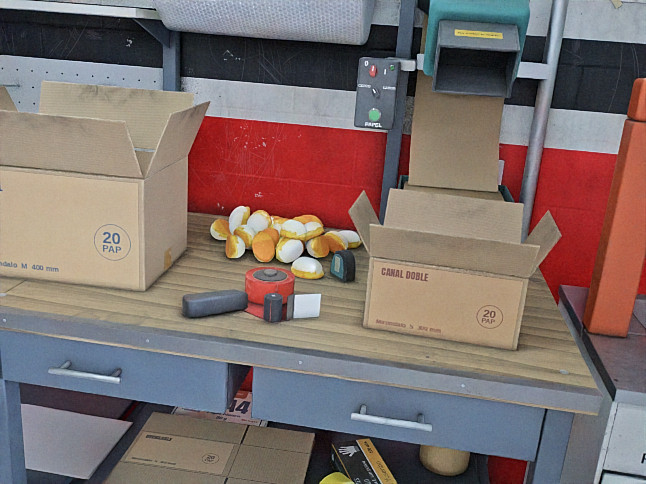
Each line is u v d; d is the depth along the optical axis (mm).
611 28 1730
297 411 1273
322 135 1936
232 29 1582
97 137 1270
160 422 1965
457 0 1429
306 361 1202
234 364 1331
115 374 1287
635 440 1330
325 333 1293
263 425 2042
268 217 1707
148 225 1408
